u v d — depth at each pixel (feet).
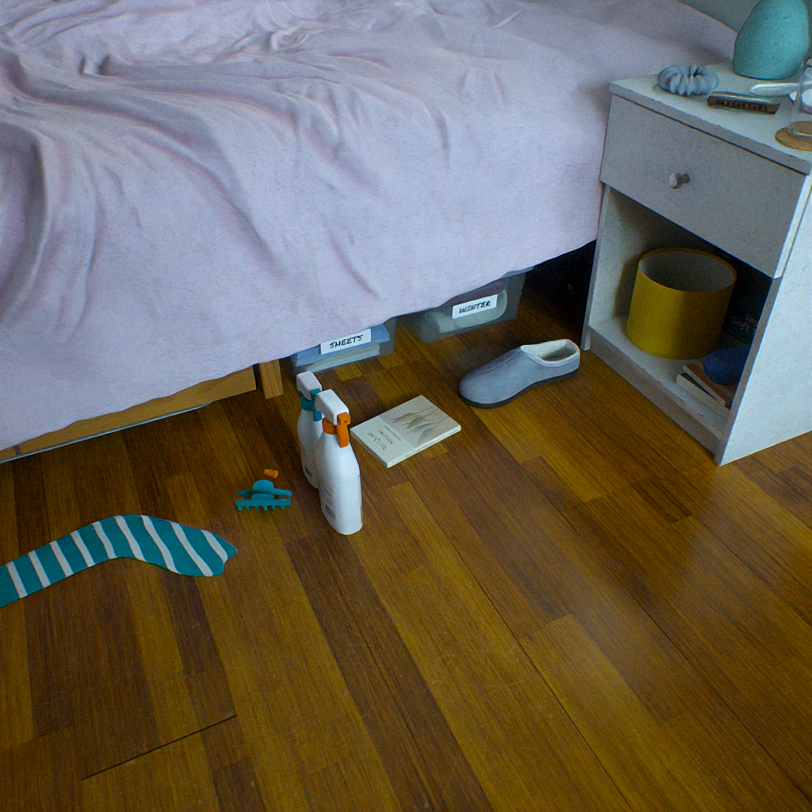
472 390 4.762
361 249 4.233
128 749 3.102
